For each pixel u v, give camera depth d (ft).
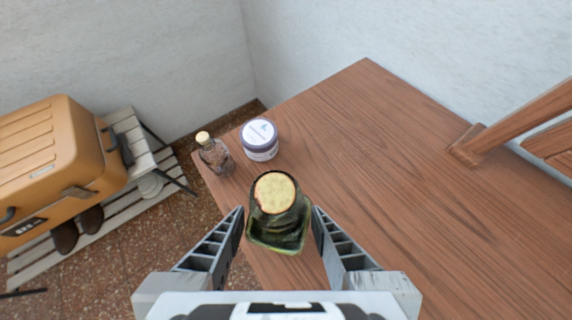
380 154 1.040
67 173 1.592
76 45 2.089
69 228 2.875
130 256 3.155
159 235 3.307
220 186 0.976
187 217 3.447
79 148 1.676
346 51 1.673
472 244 0.808
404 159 1.020
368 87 1.300
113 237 3.312
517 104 0.959
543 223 0.839
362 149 1.059
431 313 0.700
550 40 0.775
